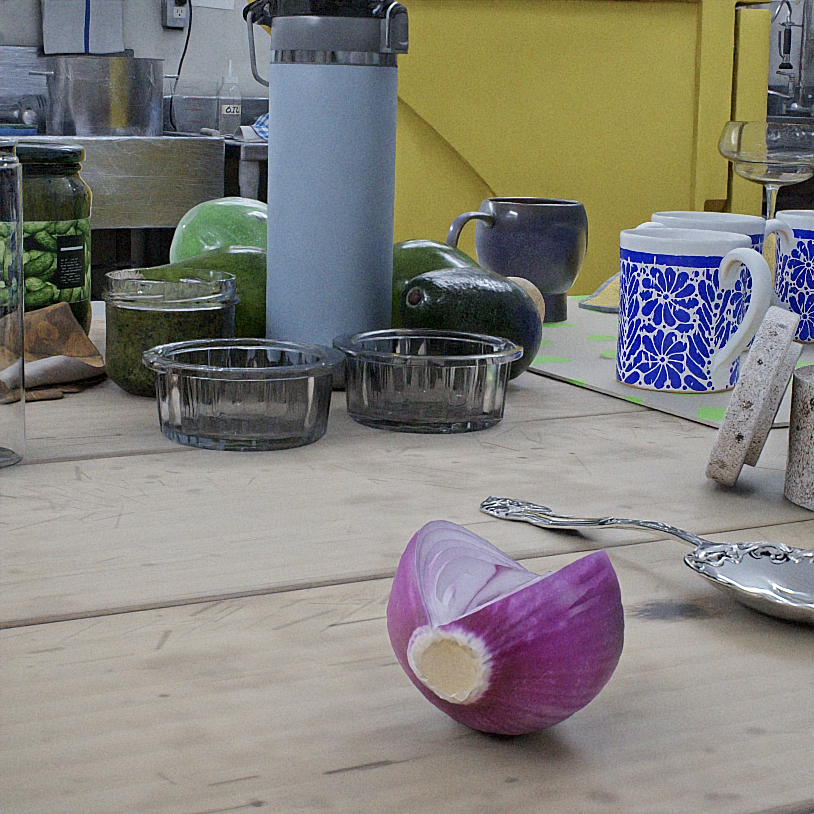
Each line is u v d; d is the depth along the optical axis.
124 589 0.610
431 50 2.206
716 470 0.770
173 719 0.488
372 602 0.604
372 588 0.621
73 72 3.750
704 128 2.268
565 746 0.477
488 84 2.227
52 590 0.606
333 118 0.973
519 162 2.254
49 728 0.478
